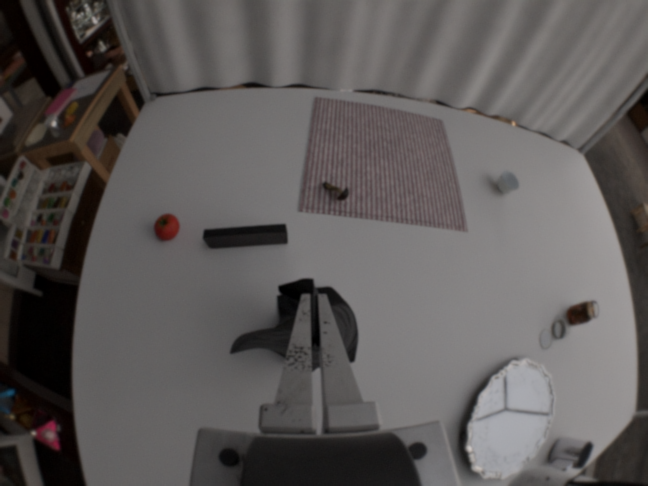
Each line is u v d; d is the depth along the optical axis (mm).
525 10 420
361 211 595
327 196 601
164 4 425
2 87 956
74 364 382
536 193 701
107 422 350
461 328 514
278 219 570
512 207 660
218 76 688
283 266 532
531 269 588
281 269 529
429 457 61
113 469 302
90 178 954
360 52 644
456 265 570
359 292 526
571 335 522
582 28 369
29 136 734
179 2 439
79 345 403
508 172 652
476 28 521
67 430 602
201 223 549
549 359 493
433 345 496
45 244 733
